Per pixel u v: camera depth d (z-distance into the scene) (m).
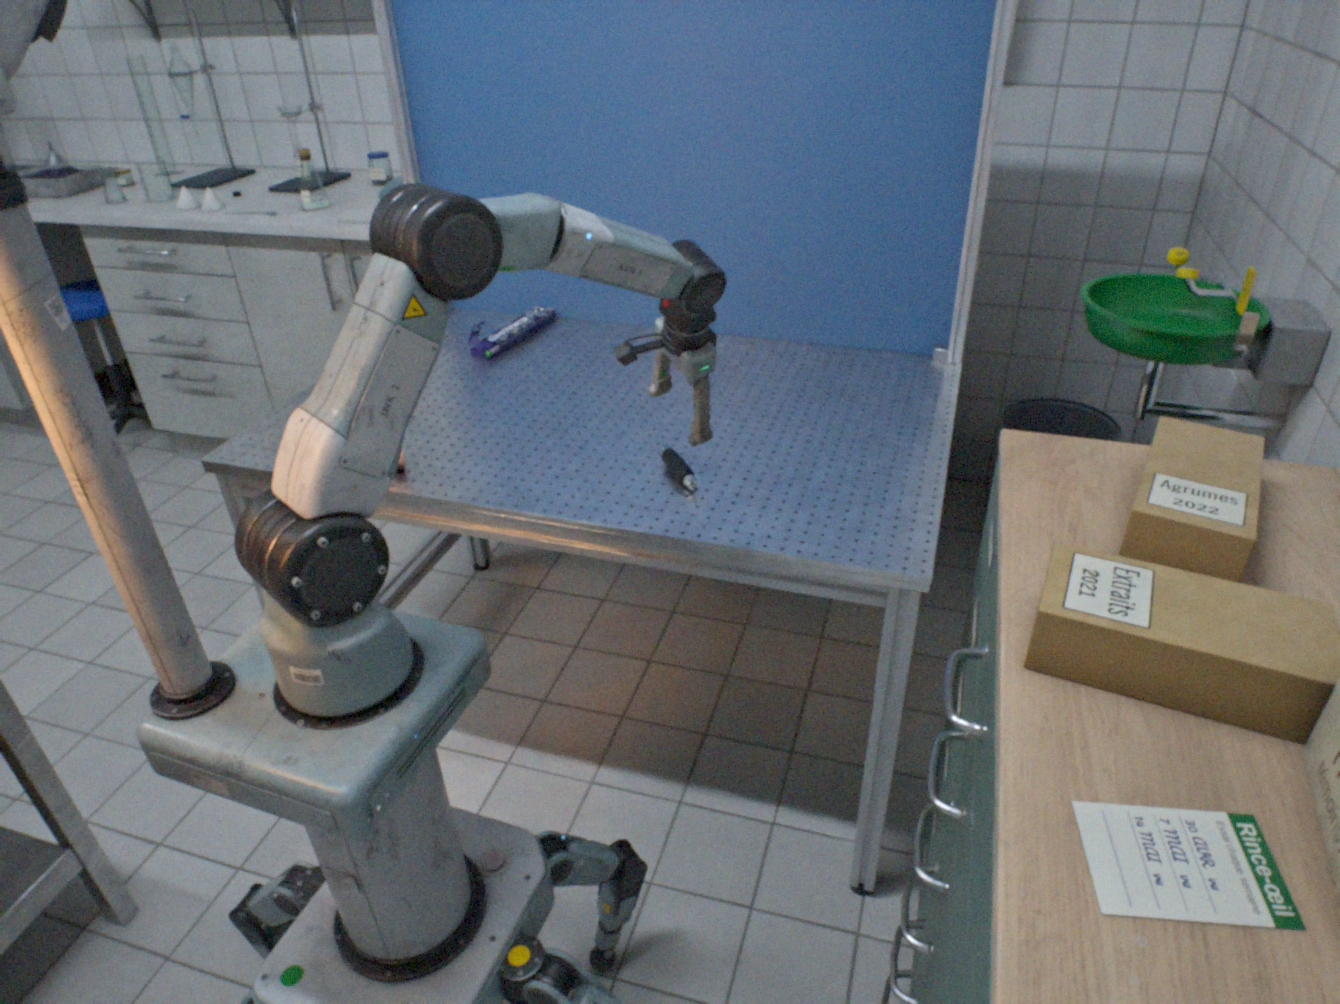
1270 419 1.554
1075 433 2.564
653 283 1.095
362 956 1.154
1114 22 2.179
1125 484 1.170
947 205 1.737
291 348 2.696
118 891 1.631
